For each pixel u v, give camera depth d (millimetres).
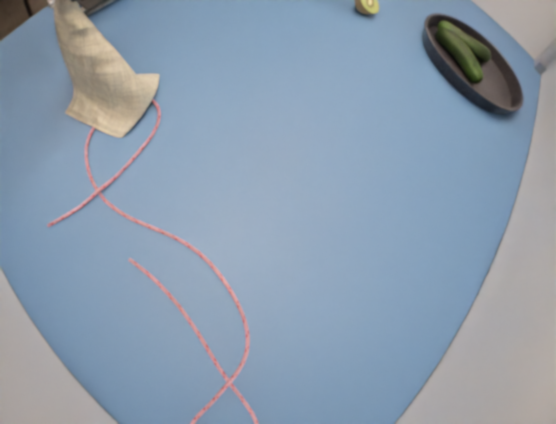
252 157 404
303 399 317
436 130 487
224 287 345
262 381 317
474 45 566
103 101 367
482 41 621
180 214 363
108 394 275
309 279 366
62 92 384
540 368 191
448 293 393
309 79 467
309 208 396
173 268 341
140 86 358
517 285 325
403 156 452
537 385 179
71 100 383
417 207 427
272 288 355
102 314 306
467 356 316
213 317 332
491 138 519
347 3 572
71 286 307
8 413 118
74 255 320
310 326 348
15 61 386
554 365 176
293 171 408
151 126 393
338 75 483
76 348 284
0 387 134
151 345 307
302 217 390
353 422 315
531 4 608
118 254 333
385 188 427
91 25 271
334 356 341
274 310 347
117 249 334
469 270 412
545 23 615
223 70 444
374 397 330
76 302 303
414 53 553
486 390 239
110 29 441
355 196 413
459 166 472
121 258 332
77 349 284
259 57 466
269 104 437
